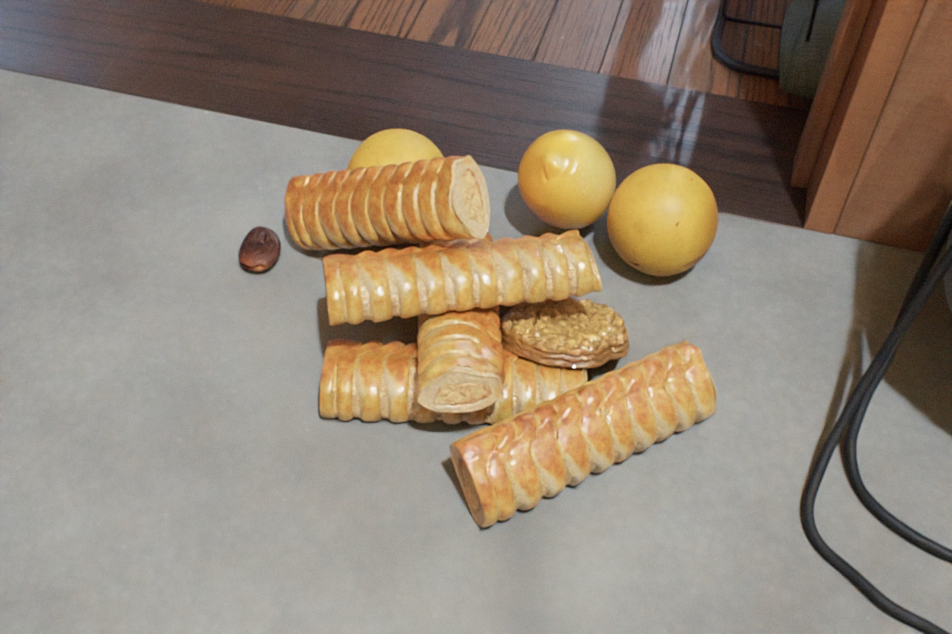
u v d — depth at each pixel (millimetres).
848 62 654
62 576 531
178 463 578
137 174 741
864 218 688
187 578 531
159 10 881
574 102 802
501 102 801
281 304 658
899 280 679
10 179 735
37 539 545
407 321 650
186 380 617
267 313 653
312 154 758
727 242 701
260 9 886
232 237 699
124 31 860
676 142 770
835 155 658
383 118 786
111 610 519
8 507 557
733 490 570
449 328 573
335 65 831
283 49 845
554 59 842
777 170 750
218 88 809
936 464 583
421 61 836
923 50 589
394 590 528
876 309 661
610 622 518
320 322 649
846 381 622
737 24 878
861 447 590
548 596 527
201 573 533
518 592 528
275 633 512
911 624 514
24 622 514
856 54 644
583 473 553
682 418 575
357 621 516
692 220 628
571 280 586
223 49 844
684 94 810
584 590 529
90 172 741
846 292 671
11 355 628
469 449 532
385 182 607
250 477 572
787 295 669
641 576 535
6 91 804
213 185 734
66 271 676
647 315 656
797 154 740
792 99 809
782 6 898
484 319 588
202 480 570
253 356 630
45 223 706
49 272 675
